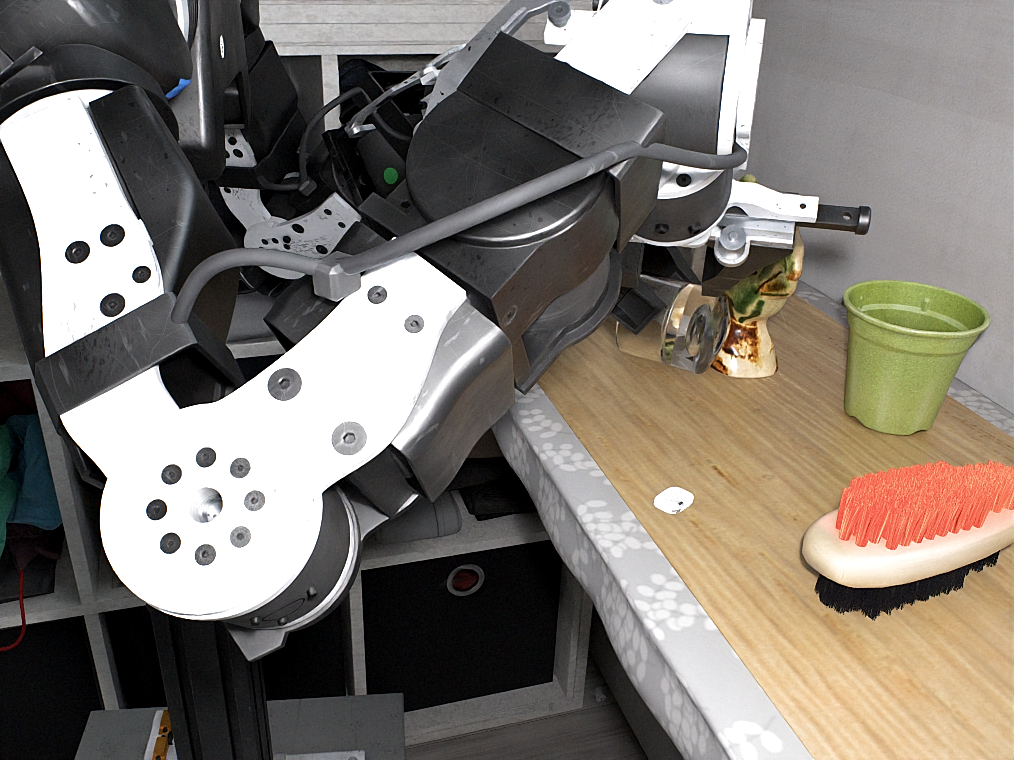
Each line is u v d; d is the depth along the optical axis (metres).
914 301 0.674
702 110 0.318
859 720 0.419
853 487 0.475
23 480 1.239
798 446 0.631
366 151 0.682
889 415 0.640
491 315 0.286
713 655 0.454
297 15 0.972
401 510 0.332
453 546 1.360
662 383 0.707
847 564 0.453
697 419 0.659
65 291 0.283
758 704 0.426
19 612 1.201
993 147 0.716
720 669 0.445
